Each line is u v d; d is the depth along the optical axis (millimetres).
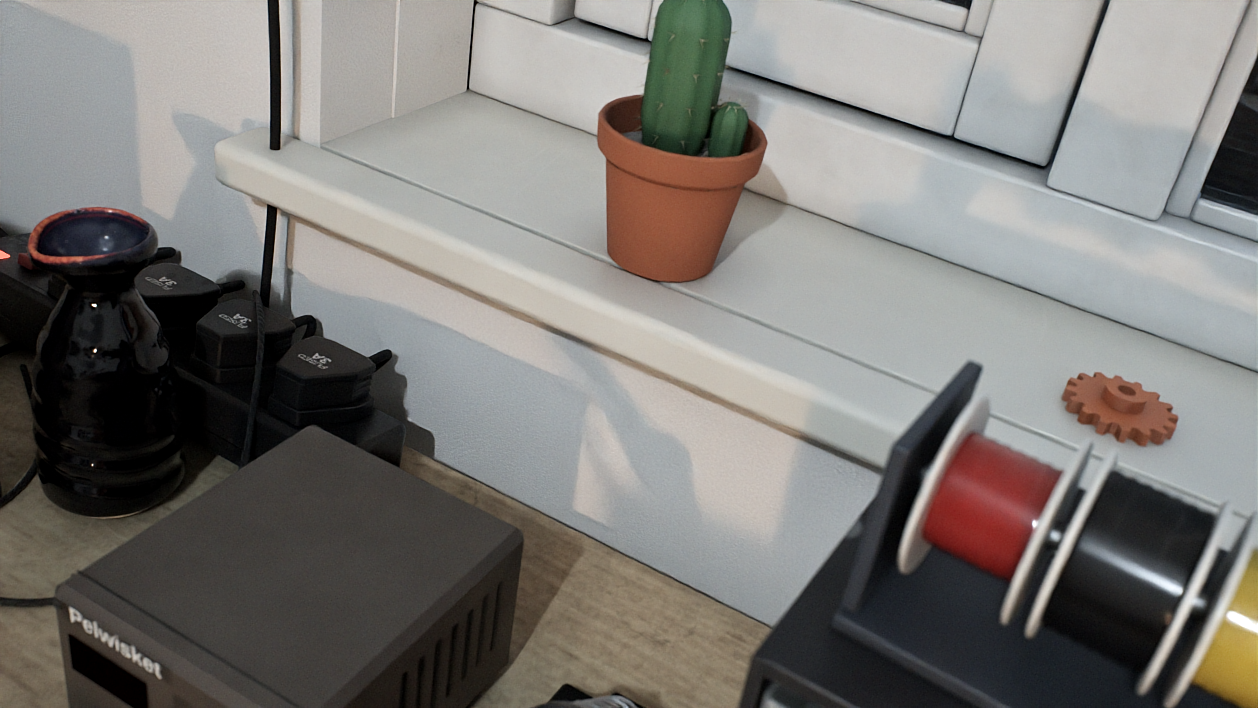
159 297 644
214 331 621
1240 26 543
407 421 698
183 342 661
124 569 450
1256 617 291
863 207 646
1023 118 603
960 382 344
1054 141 601
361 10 636
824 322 559
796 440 569
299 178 610
